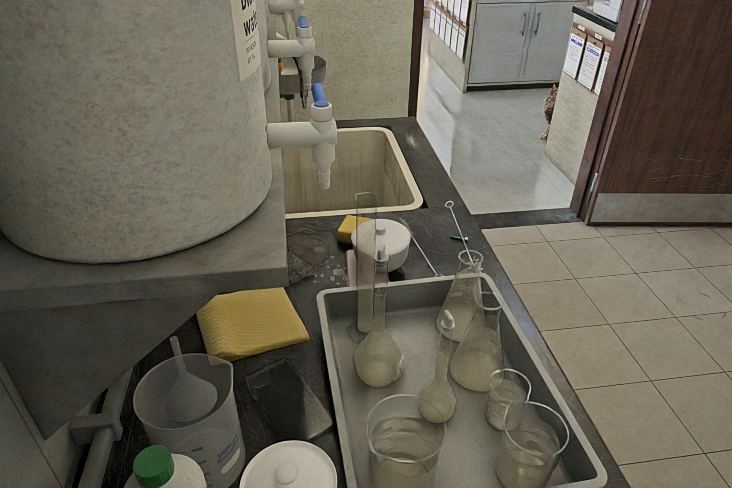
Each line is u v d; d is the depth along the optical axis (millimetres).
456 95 4409
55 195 359
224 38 364
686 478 1653
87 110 329
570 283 2425
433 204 1232
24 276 386
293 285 990
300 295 967
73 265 398
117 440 601
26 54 306
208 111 371
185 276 390
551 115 3605
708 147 2557
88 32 306
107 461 569
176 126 359
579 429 671
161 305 452
